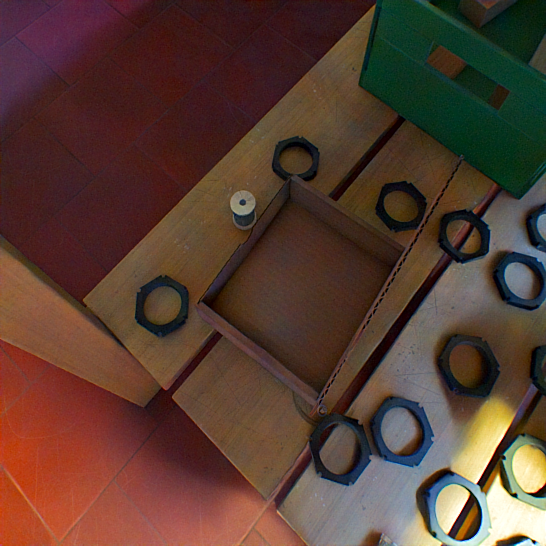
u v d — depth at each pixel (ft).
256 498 2.202
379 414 1.532
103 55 3.228
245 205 1.726
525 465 1.507
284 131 1.996
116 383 1.861
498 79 1.577
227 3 3.417
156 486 2.221
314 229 1.813
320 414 1.555
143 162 2.901
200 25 3.335
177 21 3.349
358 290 1.720
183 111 3.049
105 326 1.766
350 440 1.534
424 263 1.769
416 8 1.617
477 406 1.575
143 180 2.853
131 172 2.874
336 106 2.046
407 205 1.862
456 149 1.927
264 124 2.010
